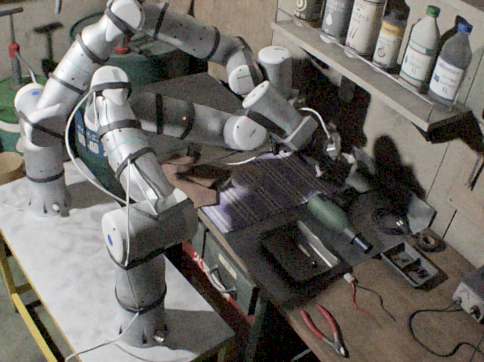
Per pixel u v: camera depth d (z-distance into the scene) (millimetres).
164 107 1426
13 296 2073
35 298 2240
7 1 2256
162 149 1843
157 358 1342
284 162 1775
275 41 2001
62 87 1421
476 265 1476
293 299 1325
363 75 1425
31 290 2271
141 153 1242
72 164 1936
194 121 1448
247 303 1479
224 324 1453
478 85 1310
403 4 1444
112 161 1267
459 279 1430
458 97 1381
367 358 1200
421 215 1599
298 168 1757
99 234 1672
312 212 1554
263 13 2011
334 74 1781
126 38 2152
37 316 2167
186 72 2472
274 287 1350
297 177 1718
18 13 2323
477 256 1465
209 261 1618
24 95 1505
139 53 2129
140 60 2196
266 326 1491
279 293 1336
